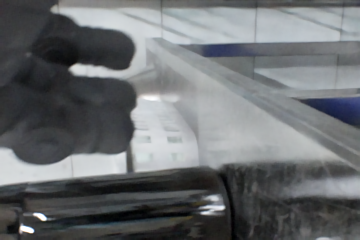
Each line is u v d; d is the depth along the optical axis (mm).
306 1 1167
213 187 411
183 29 1124
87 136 103
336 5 1188
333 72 1246
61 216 378
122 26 1091
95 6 1064
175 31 1121
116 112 107
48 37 122
